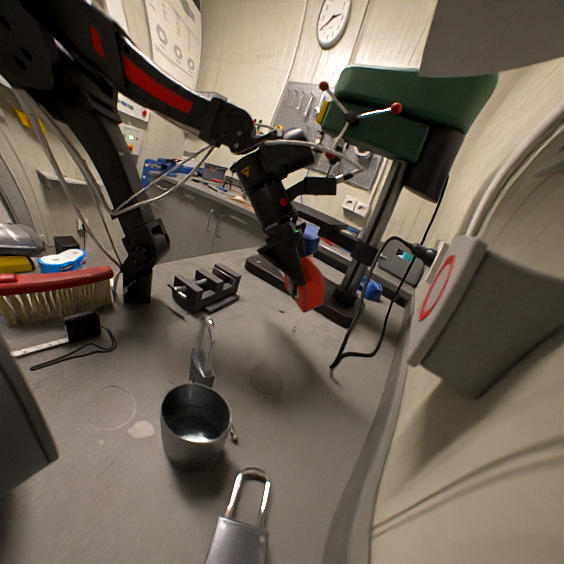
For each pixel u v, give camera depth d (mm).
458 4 245
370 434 321
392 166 514
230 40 1702
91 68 272
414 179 476
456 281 139
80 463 181
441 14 254
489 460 112
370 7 1214
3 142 1310
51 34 235
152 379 297
